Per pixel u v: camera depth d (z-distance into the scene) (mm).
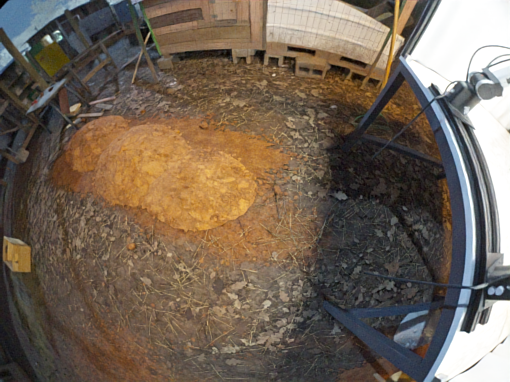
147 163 1072
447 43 256
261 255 996
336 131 1284
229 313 878
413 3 404
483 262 159
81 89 1531
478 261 173
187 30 1154
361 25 870
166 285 923
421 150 1245
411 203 1089
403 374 558
